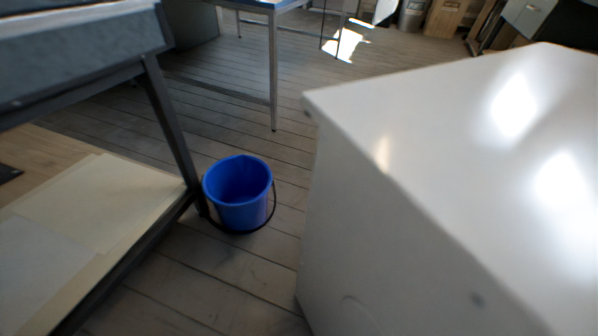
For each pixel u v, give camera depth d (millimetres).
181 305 837
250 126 1621
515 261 147
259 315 830
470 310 203
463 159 214
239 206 844
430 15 3445
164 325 793
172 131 747
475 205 176
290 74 2259
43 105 445
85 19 436
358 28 3609
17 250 741
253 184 1130
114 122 1549
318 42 2998
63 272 703
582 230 167
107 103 1698
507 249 152
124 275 744
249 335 788
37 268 707
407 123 251
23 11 378
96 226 809
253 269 941
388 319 328
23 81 387
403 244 254
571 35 1521
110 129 1496
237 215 913
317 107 263
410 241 243
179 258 952
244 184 1137
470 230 160
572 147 239
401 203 189
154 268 919
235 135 1540
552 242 159
